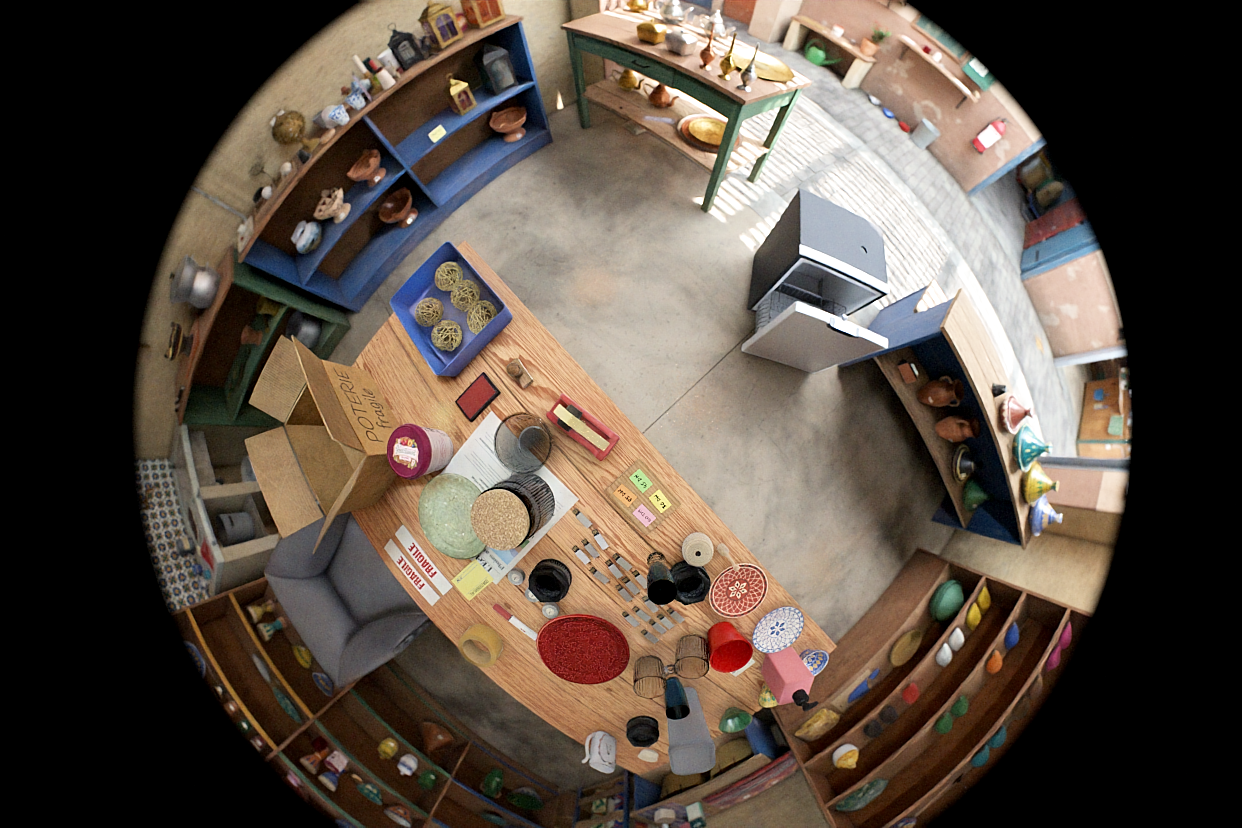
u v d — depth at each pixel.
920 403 1.160
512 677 0.592
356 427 0.464
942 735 0.529
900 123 1.526
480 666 0.546
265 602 0.945
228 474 1.128
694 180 1.508
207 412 0.763
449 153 1.316
